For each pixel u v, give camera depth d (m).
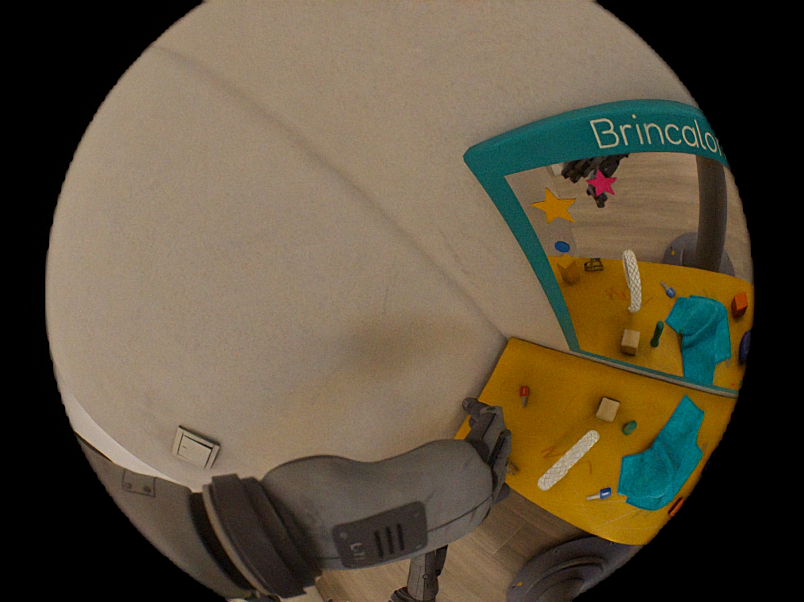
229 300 0.281
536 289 0.321
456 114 0.152
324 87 0.178
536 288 0.318
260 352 0.313
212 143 0.227
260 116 0.255
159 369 0.223
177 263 0.233
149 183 0.183
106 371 0.154
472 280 0.432
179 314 0.241
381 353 0.427
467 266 0.392
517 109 0.119
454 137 0.175
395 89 0.153
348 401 0.403
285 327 0.330
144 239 0.196
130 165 0.150
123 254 0.176
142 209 0.185
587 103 0.081
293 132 0.282
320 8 0.080
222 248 0.267
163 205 0.206
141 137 0.147
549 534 0.434
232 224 0.270
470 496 0.080
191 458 0.235
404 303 0.439
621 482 0.194
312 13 0.085
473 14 0.064
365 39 0.110
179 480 0.218
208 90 0.192
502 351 0.650
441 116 0.161
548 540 0.414
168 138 0.181
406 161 0.239
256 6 0.062
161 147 0.179
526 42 0.068
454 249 0.365
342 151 0.278
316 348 0.360
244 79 0.189
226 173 0.250
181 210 0.224
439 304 0.486
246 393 0.304
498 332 0.622
